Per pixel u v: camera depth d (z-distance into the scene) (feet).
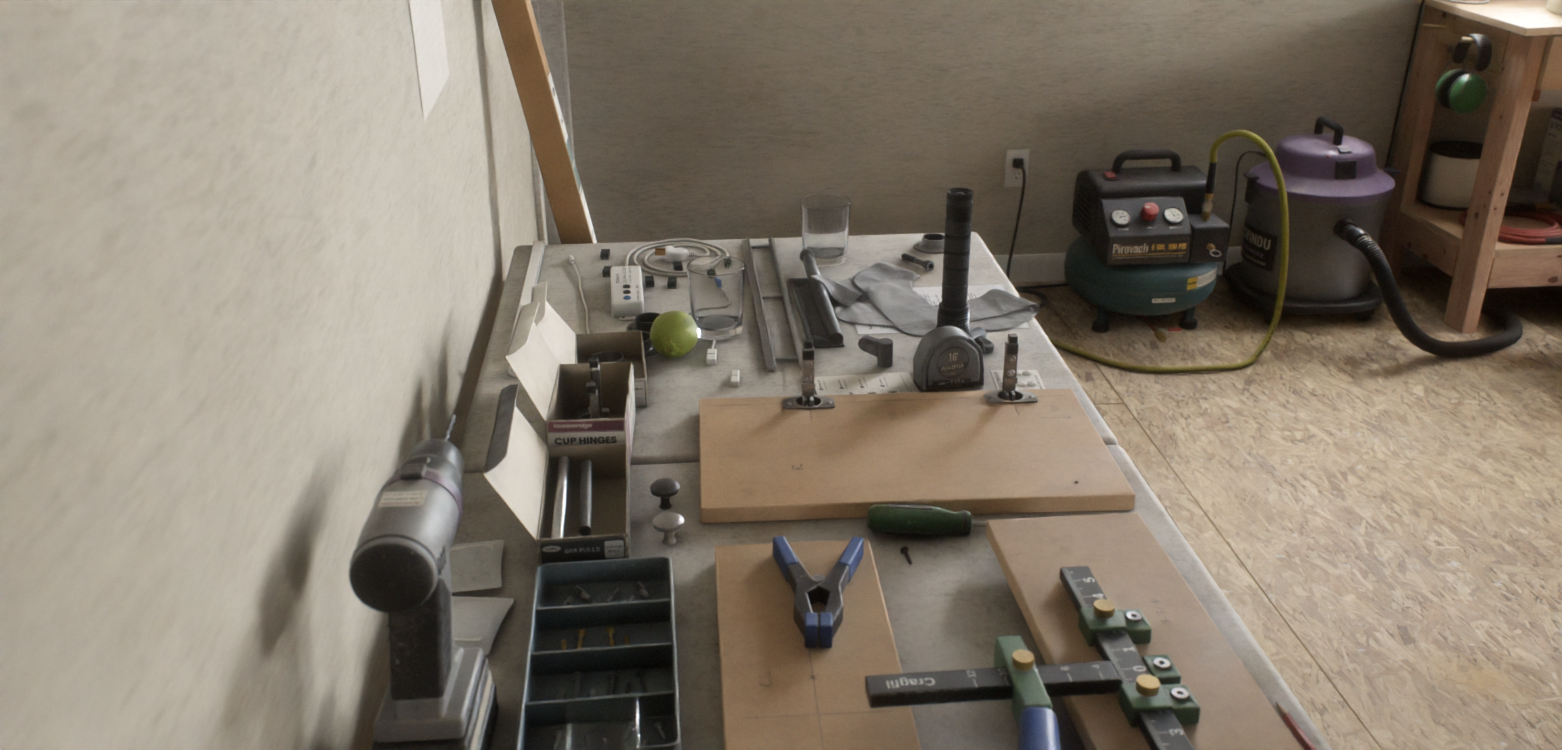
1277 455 10.289
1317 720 7.545
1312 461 10.208
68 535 2.089
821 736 3.567
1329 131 13.325
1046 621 3.928
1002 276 6.833
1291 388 11.349
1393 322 12.626
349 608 3.741
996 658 3.747
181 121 2.619
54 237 2.080
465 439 5.230
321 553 3.471
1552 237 12.155
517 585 4.316
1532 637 8.279
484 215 6.688
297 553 3.260
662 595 4.238
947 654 3.990
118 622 2.257
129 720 2.296
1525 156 13.620
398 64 4.718
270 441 3.075
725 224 13.113
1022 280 13.587
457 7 6.138
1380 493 9.787
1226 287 13.442
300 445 3.310
